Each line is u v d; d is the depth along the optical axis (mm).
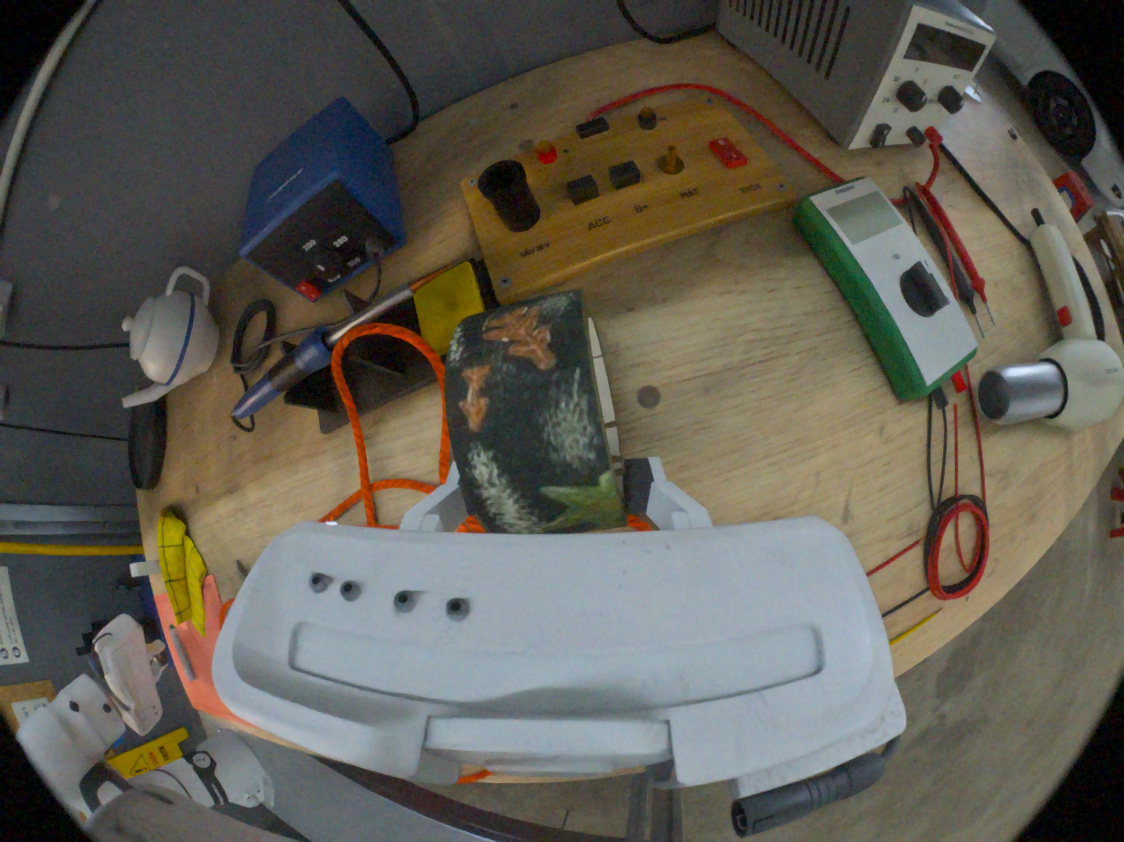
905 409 171
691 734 58
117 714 129
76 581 704
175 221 246
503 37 232
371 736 52
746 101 216
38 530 495
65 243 142
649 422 210
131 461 367
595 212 220
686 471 202
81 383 317
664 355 212
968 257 150
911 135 150
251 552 279
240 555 284
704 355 207
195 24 83
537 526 136
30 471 331
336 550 102
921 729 622
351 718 54
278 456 278
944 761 519
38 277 131
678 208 208
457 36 218
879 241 156
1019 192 132
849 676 59
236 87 165
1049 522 113
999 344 148
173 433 347
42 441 316
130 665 190
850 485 176
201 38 99
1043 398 96
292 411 279
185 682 314
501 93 272
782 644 74
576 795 919
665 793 365
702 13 222
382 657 77
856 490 175
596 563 99
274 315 300
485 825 300
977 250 156
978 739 472
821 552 92
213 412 318
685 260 215
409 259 265
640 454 209
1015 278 141
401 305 251
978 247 155
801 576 87
